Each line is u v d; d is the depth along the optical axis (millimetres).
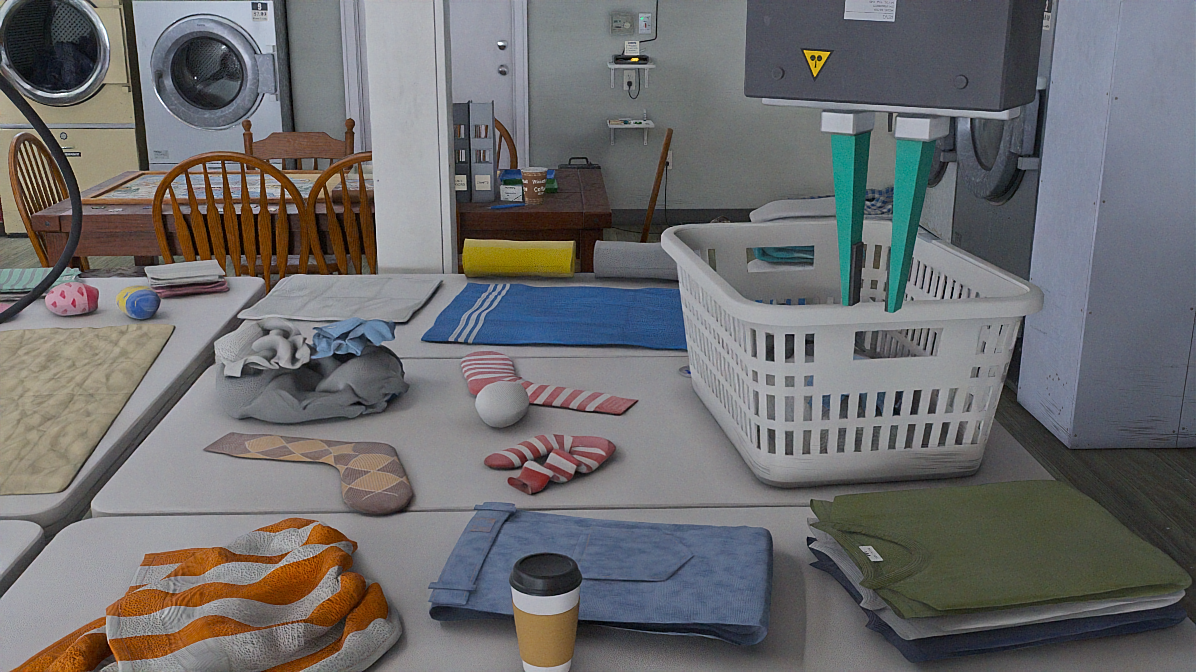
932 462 1560
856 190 614
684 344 2117
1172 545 3309
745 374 1532
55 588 1297
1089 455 3930
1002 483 1400
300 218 3792
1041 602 1161
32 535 1419
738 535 1340
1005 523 1319
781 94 599
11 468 1593
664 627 1198
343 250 3849
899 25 558
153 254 3878
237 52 6834
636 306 2376
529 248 2580
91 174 7058
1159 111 3668
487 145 3954
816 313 1426
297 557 1243
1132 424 3954
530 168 4009
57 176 4357
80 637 1134
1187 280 3822
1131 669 1146
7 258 6652
